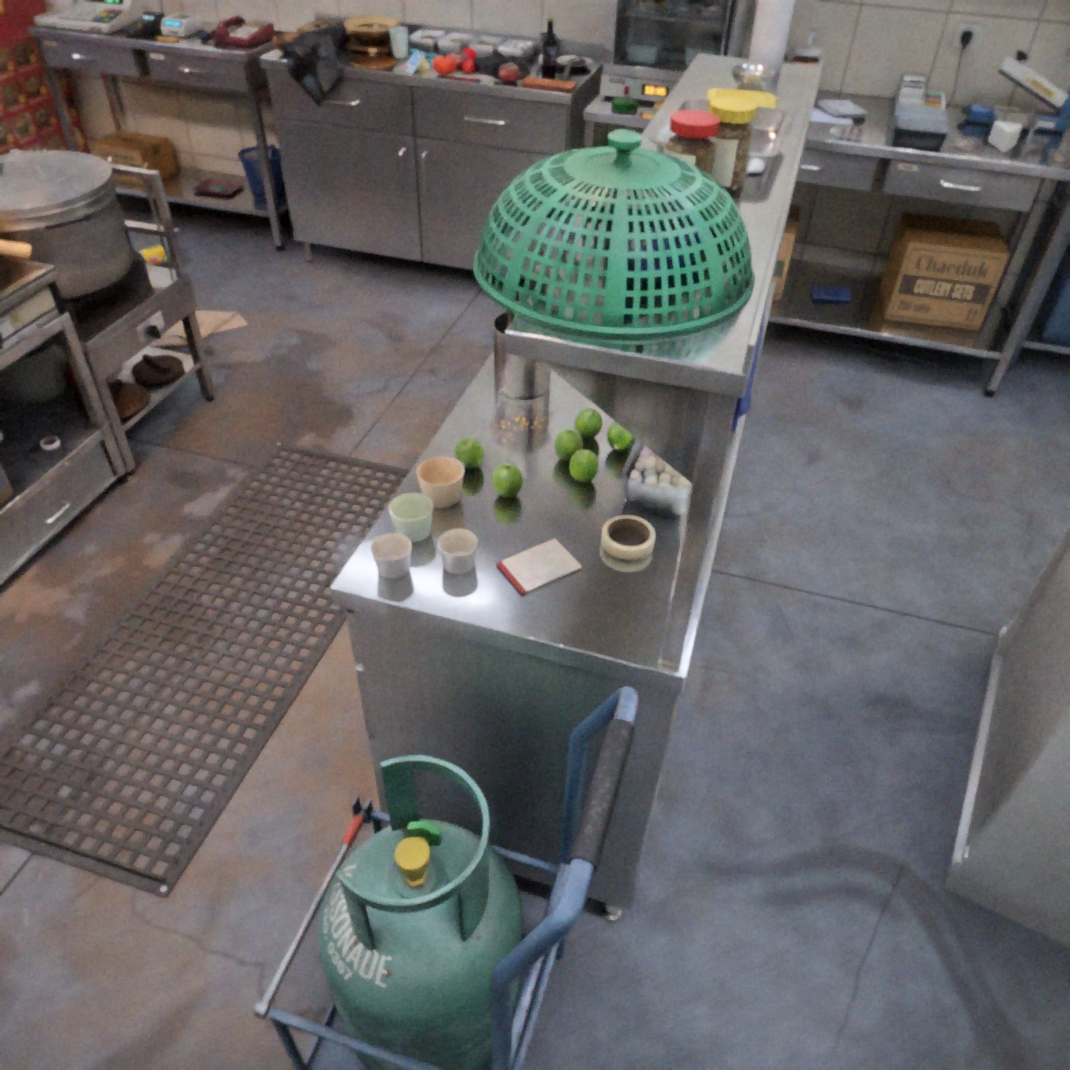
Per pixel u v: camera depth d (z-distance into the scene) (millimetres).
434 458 1473
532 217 949
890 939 1789
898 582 2578
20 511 2450
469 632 1287
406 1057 1241
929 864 1915
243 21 3751
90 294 2736
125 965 1708
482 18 3590
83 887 1822
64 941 1739
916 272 3271
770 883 1872
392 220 3749
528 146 3372
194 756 2066
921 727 2189
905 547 2695
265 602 2444
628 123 3101
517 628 1268
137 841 1902
